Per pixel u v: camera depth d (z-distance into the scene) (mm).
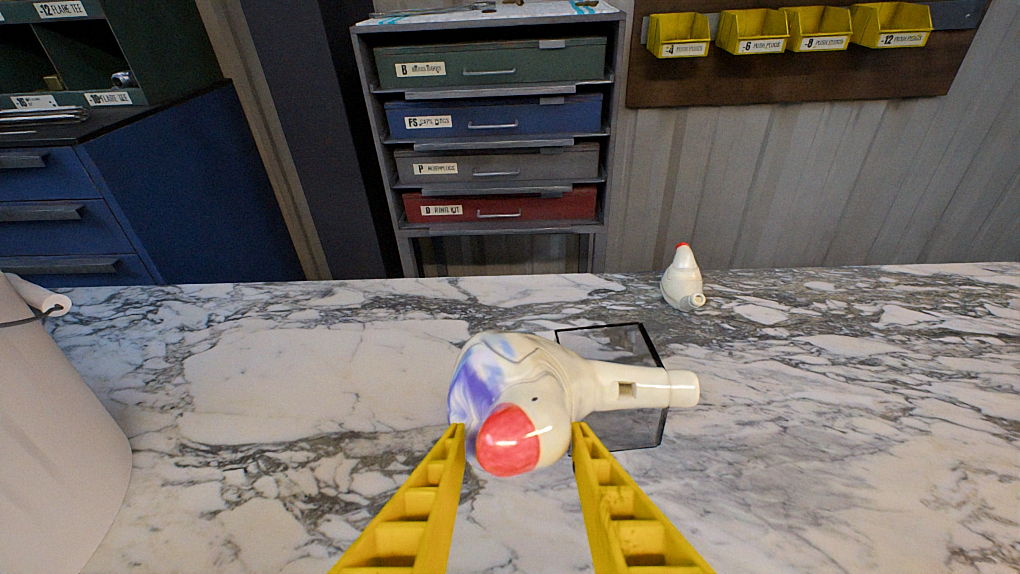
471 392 141
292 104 957
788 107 1265
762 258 1526
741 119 1274
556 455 118
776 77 1184
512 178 1036
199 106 1136
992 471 352
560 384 140
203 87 1163
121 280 1023
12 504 280
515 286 585
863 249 1491
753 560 309
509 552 321
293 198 1474
